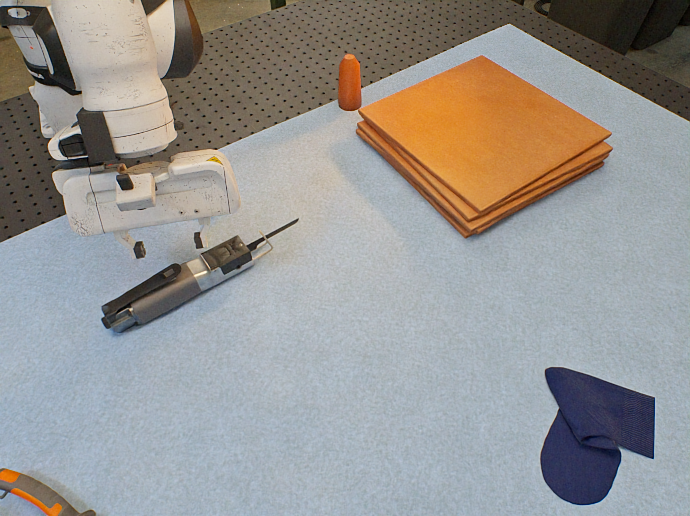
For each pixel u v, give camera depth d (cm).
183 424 57.2
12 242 74.8
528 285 68.4
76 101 85.2
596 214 76.3
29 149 89.1
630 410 57.1
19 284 70.0
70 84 53.9
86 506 52.0
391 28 113.5
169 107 55.2
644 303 66.2
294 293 68.2
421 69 102.1
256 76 102.2
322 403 58.5
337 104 95.1
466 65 93.7
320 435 56.1
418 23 114.7
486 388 59.3
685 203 77.4
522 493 52.0
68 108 85.9
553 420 56.7
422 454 54.7
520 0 252.1
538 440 55.4
